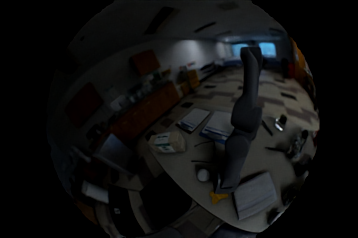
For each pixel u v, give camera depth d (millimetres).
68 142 857
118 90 1920
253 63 118
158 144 495
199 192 296
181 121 789
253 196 160
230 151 171
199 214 534
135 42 1574
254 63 117
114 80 1743
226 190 193
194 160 447
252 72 125
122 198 388
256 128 126
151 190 596
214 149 413
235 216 140
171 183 621
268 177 176
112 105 1904
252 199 152
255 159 292
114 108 1969
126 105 2202
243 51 138
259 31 1590
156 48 2229
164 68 2721
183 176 391
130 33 1021
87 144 1439
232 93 2174
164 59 2591
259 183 185
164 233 286
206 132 571
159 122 2448
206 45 3838
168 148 512
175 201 469
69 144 885
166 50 2499
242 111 144
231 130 493
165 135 513
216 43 4488
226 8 596
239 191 208
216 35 3318
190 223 458
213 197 247
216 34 3086
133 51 1785
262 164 253
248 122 136
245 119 140
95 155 813
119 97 1999
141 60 1845
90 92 1168
